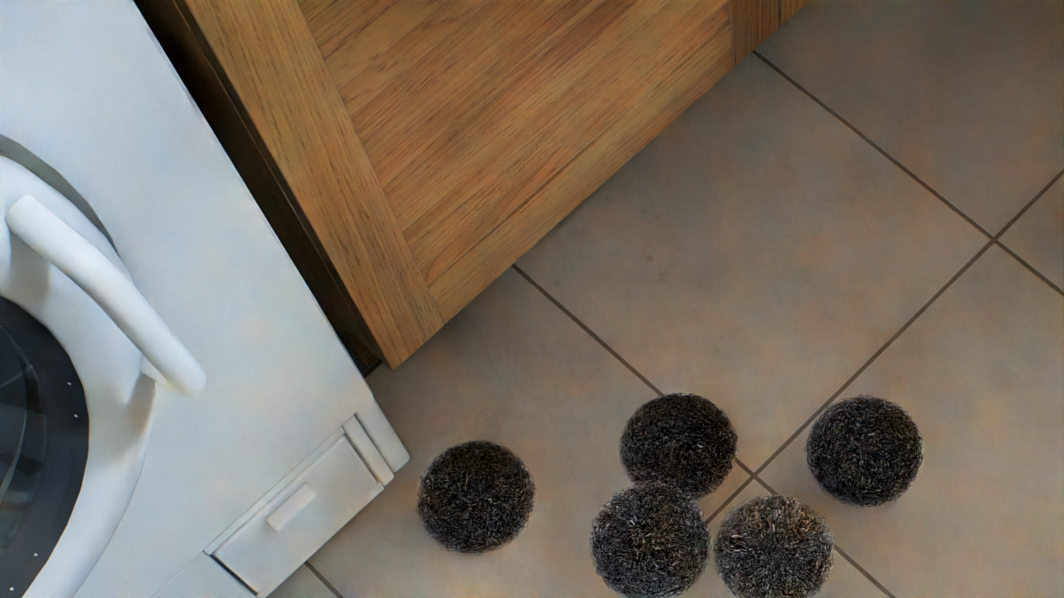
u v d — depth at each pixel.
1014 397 1.175
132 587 0.960
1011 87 1.266
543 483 1.157
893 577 1.129
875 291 1.206
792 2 1.184
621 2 1.007
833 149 1.249
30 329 0.682
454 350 1.194
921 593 1.125
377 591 1.131
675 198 1.236
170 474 0.905
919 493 1.150
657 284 1.211
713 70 1.163
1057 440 1.163
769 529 1.105
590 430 1.171
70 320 0.682
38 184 0.636
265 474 0.990
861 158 1.245
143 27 0.651
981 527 1.141
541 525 1.146
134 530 0.917
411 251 1.018
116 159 0.693
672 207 1.233
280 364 0.915
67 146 0.665
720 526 1.113
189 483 0.928
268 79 0.791
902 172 1.241
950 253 1.216
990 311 1.199
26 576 0.803
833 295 1.205
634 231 1.226
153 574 0.969
